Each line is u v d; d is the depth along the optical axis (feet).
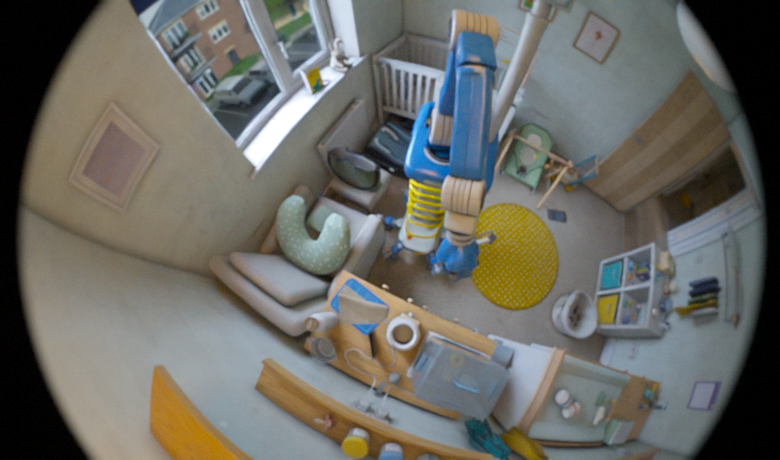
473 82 0.962
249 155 3.589
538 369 2.741
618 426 1.575
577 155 6.157
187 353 1.235
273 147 3.598
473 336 2.936
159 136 1.538
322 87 4.087
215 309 2.380
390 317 3.076
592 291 5.486
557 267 5.811
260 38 2.494
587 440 1.737
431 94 6.132
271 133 3.724
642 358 2.950
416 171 2.276
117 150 1.006
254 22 2.125
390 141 6.323
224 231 3.360
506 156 7.088
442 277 5.926
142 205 1.640
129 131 1.071
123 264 1.313
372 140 6.070
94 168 0.758
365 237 4.279
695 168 2.099
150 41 0.687
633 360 3.266
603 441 1.741
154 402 0.419
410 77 4.992
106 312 0.670
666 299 2.665
